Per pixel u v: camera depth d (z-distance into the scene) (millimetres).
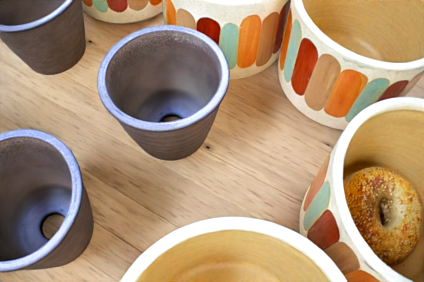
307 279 255
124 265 340
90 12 463
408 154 337
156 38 352
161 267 251
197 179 383
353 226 230
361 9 416
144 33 343
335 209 242
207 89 380
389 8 391
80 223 284
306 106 390
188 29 345
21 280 329
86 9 463
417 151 327
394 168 365
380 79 308
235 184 381
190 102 414
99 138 403
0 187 318
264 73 449
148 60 371
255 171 388
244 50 399
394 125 306
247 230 233
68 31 391
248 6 344
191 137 333
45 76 443
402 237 304
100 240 351
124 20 462
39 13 448
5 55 459
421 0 349
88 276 334
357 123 266
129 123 296
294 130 412
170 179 382
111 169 386
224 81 317
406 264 325
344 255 248
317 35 308
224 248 283
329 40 304
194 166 389
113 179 381
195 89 401
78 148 397
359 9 417
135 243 350
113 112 300
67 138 402
